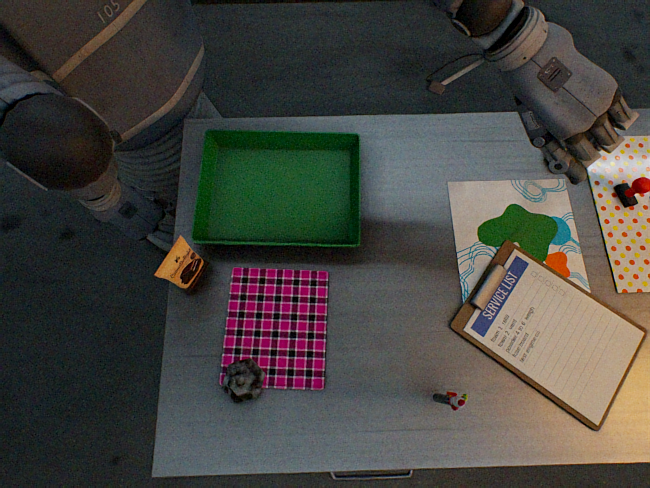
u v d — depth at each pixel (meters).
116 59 0.876
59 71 0.791
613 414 0.765
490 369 0.789
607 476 1.488
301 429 0.755
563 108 0.614
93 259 1.733
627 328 0.806
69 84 0.826
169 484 1.476
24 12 0.686
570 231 0.875
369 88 2.005
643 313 0.823
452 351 0.799
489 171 0.920
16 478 1.480
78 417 1.543
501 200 0.897
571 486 1.478
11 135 0.427
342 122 0.958
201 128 0.952
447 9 0.564
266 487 1.473
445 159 0.929
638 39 2.102
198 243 0.824
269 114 1.958
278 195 0.896
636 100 1.988
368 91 2.000
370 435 0.752
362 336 0.807
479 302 0.809
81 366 1.600
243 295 0.828
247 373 0.753
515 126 0.957
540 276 0.838
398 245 0.866
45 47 0.746
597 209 0.889
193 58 1.065
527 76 0.608
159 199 1.079
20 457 1.501
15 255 1.737
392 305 0.826
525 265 0.845
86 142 0.453
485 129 0.954
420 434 0.753
